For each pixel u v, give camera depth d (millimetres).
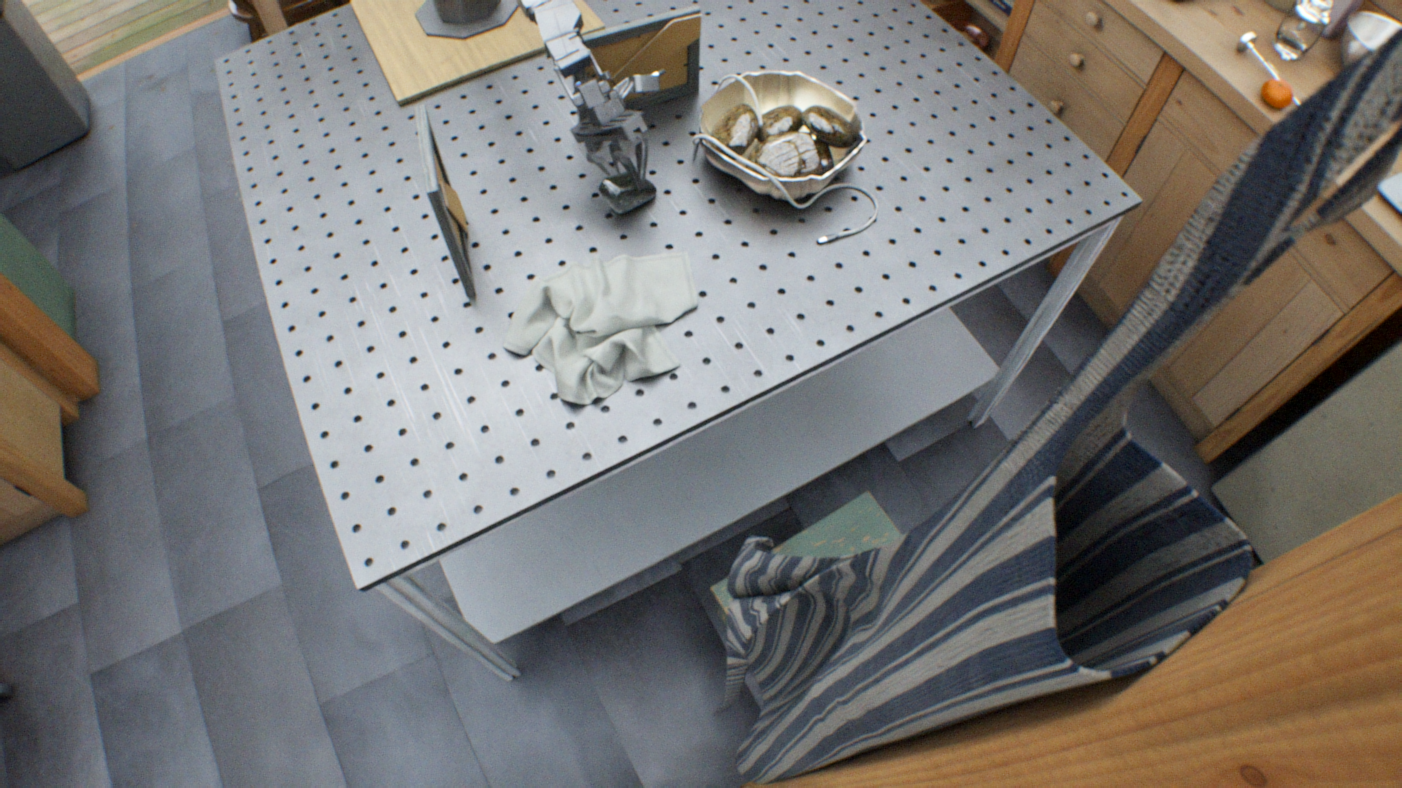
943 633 288
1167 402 2012
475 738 1616
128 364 2093
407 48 1388
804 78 1243
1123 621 279
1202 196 1597
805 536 1595
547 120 1291
